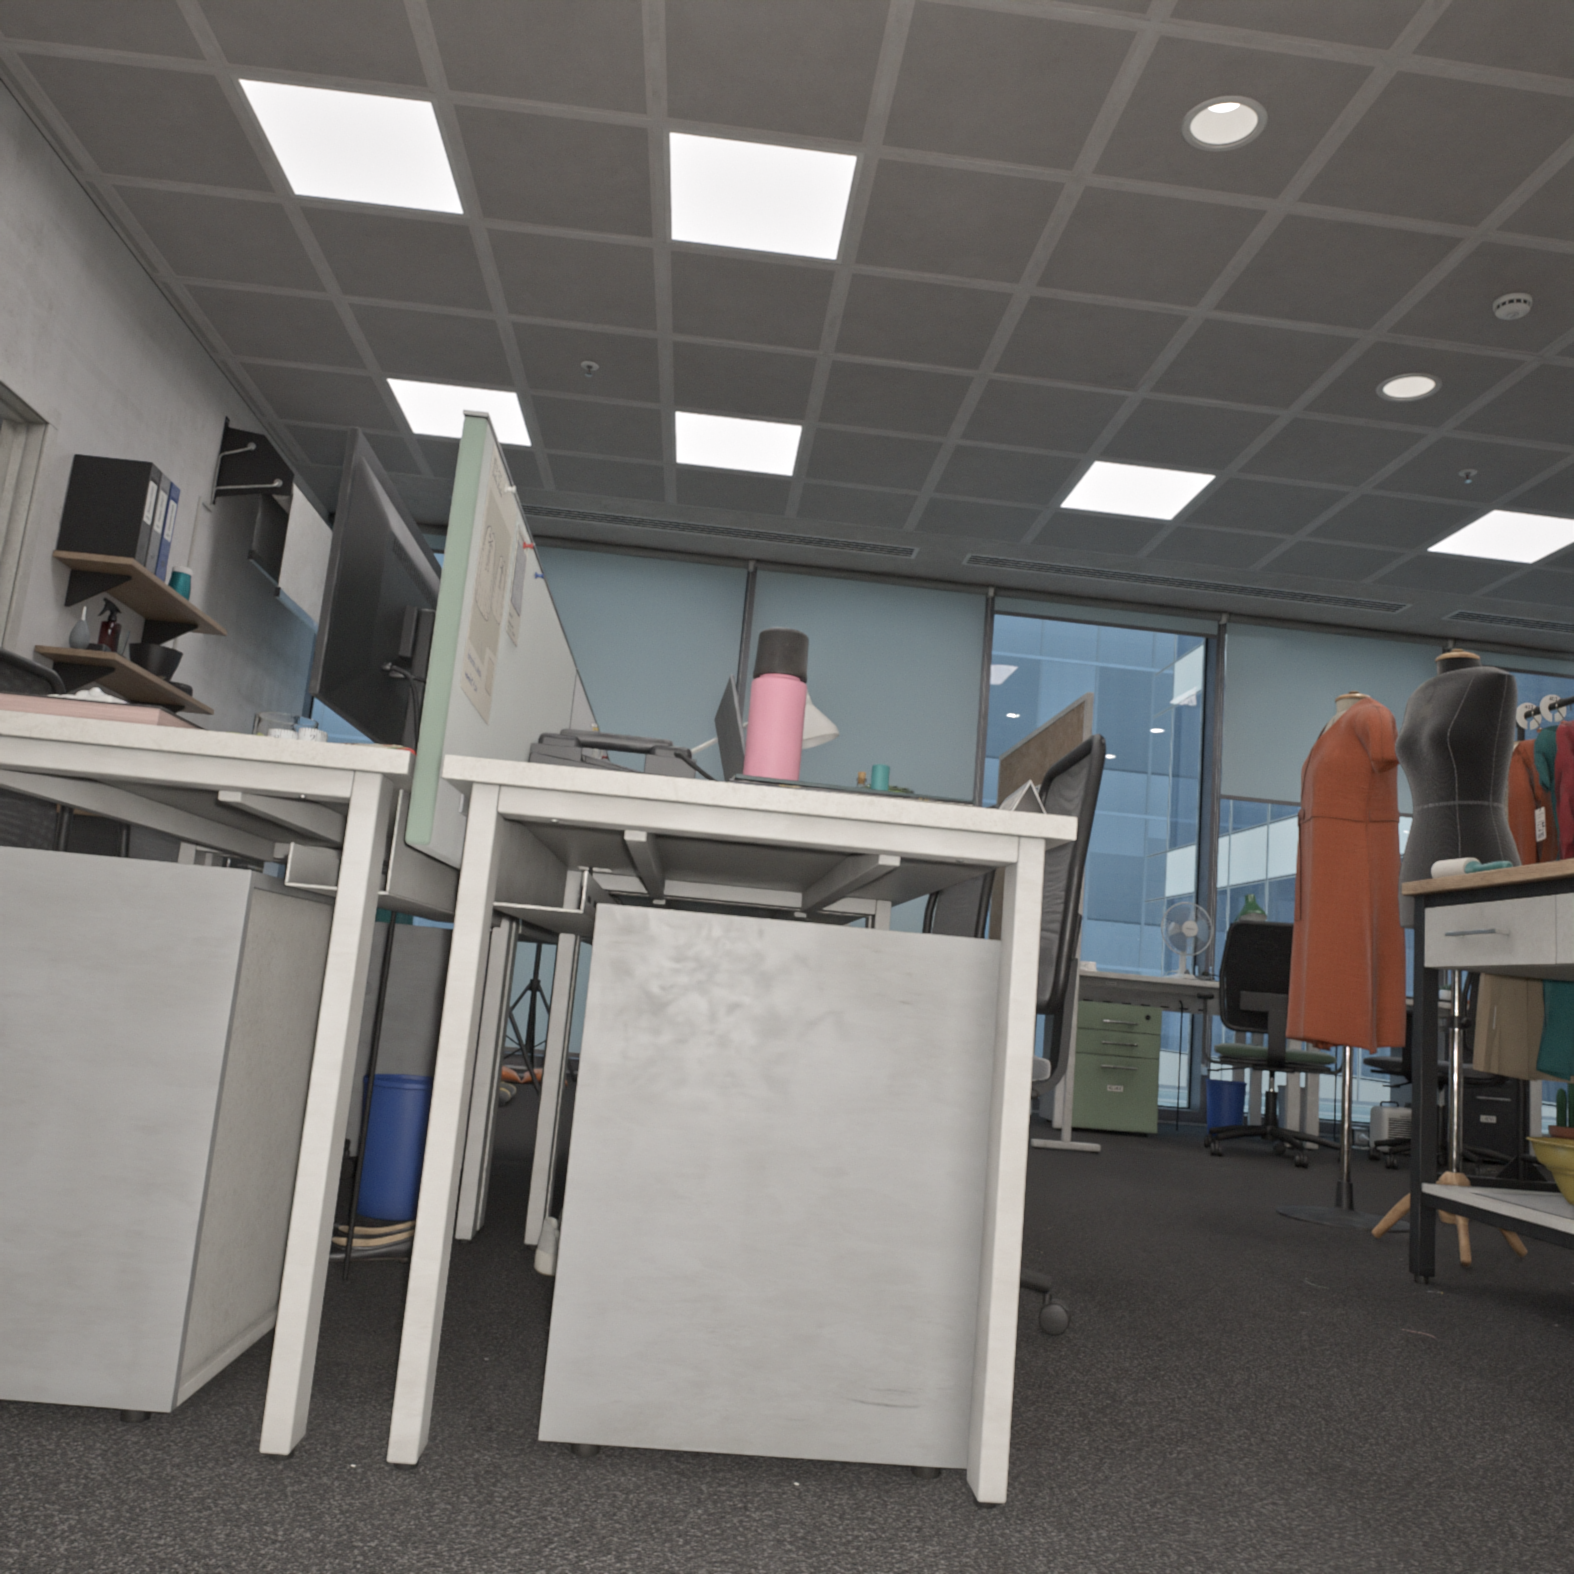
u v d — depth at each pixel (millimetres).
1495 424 4816
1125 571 6763
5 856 1413
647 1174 1414
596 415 5460
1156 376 4700
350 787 1390
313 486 6584
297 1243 1313
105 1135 1376
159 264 4522
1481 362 4390
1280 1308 2454
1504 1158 5447
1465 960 2772
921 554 6793
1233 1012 5366
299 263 4443
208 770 1380
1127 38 3083
